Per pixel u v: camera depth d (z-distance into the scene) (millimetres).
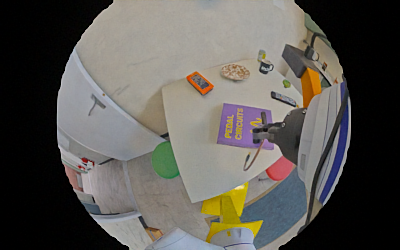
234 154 330
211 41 461
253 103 424
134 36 248
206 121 417
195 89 527
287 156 73
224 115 393
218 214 651
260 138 125
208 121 415
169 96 537
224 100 458
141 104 647
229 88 493
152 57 412
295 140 59
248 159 299
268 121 345
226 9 261
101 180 880
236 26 383
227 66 581
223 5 232
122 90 464
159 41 351
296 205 358
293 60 52
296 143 58
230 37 458
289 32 358
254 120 360
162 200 801
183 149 371
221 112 427
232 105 411
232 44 512
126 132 636
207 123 411
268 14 242
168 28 305
